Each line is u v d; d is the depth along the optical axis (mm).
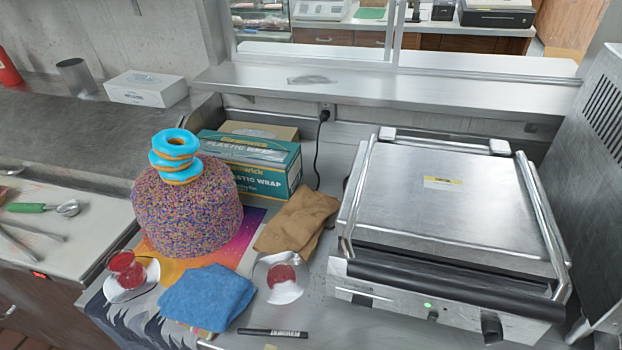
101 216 884
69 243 815
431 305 581
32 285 907
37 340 1555
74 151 999
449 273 567
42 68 1370
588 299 540
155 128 991
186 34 1078
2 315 1098
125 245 848
